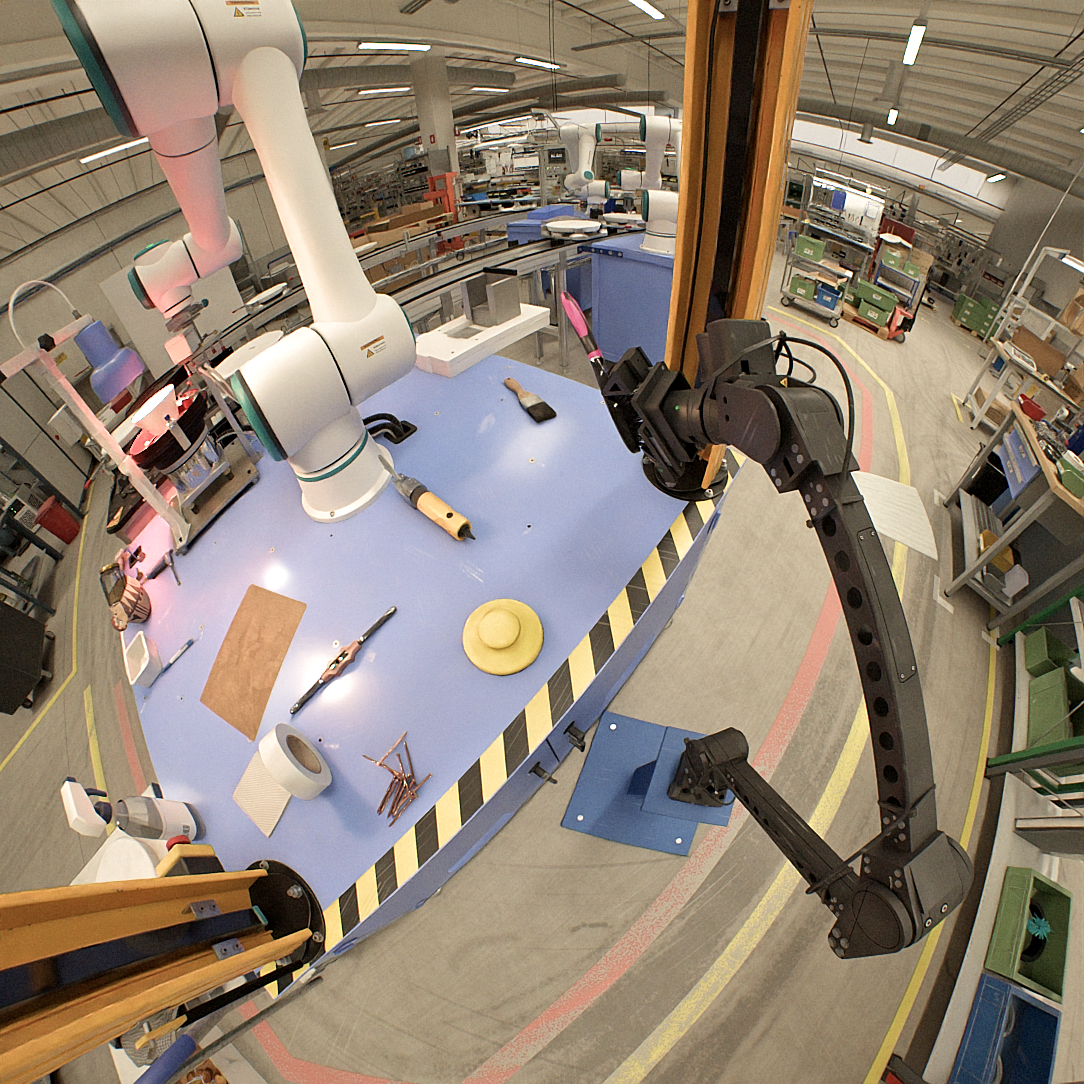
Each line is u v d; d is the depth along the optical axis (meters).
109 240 1.861
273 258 4.175
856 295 3.497
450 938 0.806
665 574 0.660
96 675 1.252
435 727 0.526
